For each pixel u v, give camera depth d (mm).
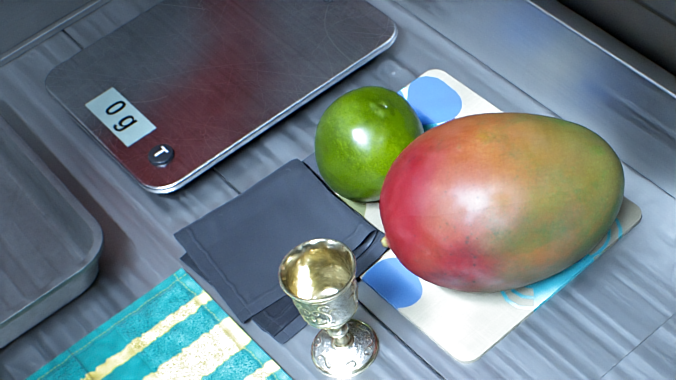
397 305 742
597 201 689
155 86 853
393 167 704
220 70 857
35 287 774
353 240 767
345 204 779
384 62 876
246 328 743
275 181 799
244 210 791
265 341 737
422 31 892
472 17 836
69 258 787
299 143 834
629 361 671
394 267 760
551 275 706
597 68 754
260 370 719
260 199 794
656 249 756
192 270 774
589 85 774
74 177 831
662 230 765
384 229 704
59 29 923
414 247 687
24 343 749
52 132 859
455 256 678
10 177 835
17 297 770
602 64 747
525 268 687
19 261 788
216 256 774
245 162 827
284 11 890
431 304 740
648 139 760
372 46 860
